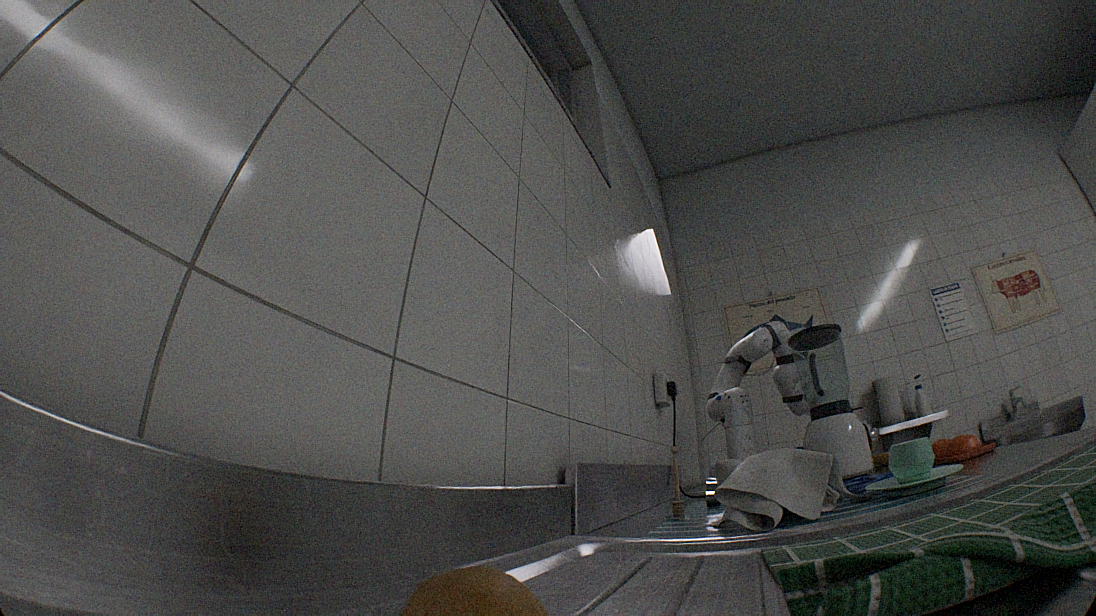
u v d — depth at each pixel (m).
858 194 1.759
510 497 0.303
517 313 0.435
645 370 0.953
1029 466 0.155
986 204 1.280
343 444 0.207
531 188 0.544
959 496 0.185
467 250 0.373
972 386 1.104
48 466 0.055
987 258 1.218
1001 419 0.943
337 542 0.159
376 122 0.285
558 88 1.283
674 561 0.257
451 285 0.339
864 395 1.410
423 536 0.211
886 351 1.420
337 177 0.243
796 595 0.112
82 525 0.059
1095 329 0.678
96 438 0.076
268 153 0.193
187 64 0.140
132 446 0.089
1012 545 0.055
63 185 0.083
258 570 0.118
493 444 0.342
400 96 0.317
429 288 0.312
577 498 0.410
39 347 0.070
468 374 0.334
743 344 1.046
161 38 0.122
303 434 0.185
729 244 2.074
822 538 0.233
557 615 0.157
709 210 2.224
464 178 0.392
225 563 0.106
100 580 0.056
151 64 0.119
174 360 0.129
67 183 0.084
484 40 0.506
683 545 0.294
